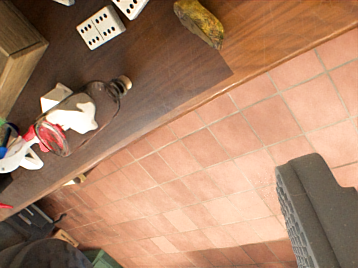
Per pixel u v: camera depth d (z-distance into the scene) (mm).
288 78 1125
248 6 216
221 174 1606
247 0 213
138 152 1722
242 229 1874
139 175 1870
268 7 211
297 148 1328
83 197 2352
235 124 1356
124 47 276
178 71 275
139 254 2701
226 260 2206
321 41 219
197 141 1505
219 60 254
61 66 320
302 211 59
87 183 2177
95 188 2182
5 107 380
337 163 1307
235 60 249
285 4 206
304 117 1214
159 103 309
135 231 2413
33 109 392
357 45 960
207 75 268
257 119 1298
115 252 2890
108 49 283
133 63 285
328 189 61
